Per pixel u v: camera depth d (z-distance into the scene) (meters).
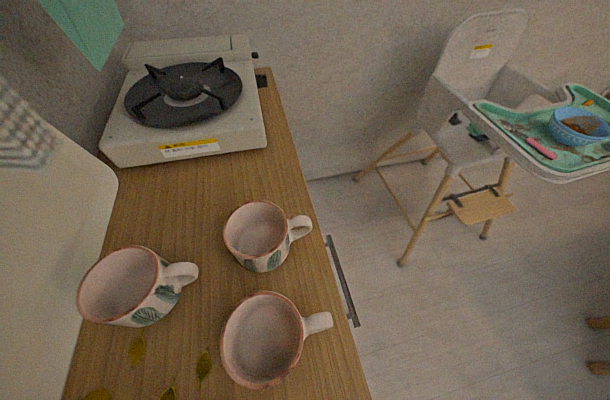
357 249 1.200
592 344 0.978
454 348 0.961
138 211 0.396
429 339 0.978
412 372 0.913
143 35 0.688
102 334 0.293
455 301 1.065
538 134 0.609
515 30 0.772
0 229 0.262
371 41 0.865
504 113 0.644
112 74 0.582
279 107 0.570
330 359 0.283
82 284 0.260
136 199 0.409
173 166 0.455
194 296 0.320
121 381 0.267
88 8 0.261
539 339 0.985
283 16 0.735
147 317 0.274
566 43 1.094
